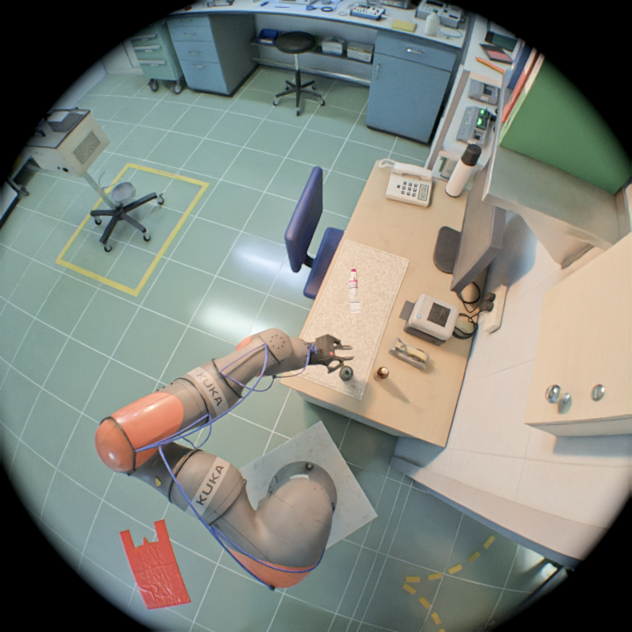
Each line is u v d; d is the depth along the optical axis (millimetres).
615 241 523
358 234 1341
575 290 525
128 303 2036
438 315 1079
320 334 1188
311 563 610
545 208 542
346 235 1339
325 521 640
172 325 1984
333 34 2424
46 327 1978
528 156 586
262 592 1493
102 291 2066
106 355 1917
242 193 2333
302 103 2689
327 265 1596
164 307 2025
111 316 2005
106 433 541
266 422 1791
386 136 2543
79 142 1432
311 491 678
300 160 2444
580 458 466
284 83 2799
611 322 408
